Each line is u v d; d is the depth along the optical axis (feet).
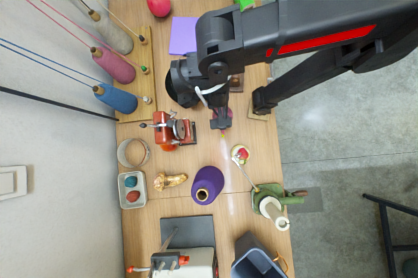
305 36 0.541
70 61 1.510
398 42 0.545
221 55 0.590
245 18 0.569
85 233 1.483
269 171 1.841
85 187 1.531
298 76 1.006
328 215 4.380
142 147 1.984
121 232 1.955
